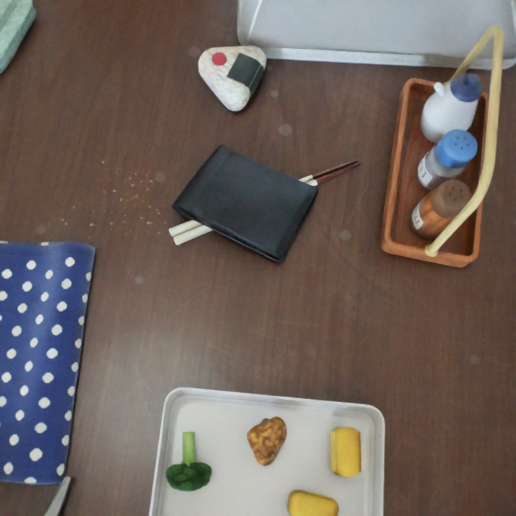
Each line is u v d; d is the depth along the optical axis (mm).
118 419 555
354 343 590
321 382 576
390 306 604
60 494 521
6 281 582
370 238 626
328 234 624
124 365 571
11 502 528
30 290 580
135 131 649
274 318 593
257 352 582
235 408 561
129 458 545
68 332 558
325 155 653
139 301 591
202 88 670
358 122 668
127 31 688
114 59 676
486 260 625
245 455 549
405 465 557
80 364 569
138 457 546
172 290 596
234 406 562
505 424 574
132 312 587
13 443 528
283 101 671
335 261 615
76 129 646
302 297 602
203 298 595
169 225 617
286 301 599
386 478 552
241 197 604
